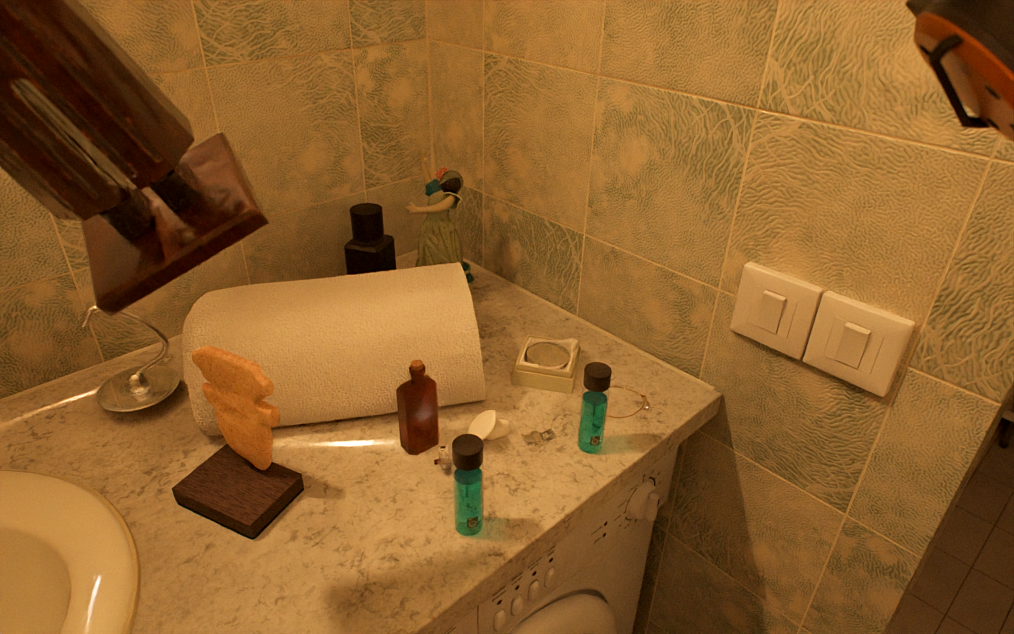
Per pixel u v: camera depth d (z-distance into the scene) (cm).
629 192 81.8
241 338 70.8
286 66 86.4
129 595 55.9
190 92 79.7
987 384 59.9
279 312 73.6
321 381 71.8
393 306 75.1
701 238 76.5
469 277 98.4
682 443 90.0
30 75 29.9
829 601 81.2
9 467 69.2
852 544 76.0
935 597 160.9
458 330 74.0
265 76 85.1
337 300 75.8
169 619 54.7
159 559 59.7
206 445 72.4
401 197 107.8
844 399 70.5
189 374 69.6
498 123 94.7
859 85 59.0
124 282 37.6
